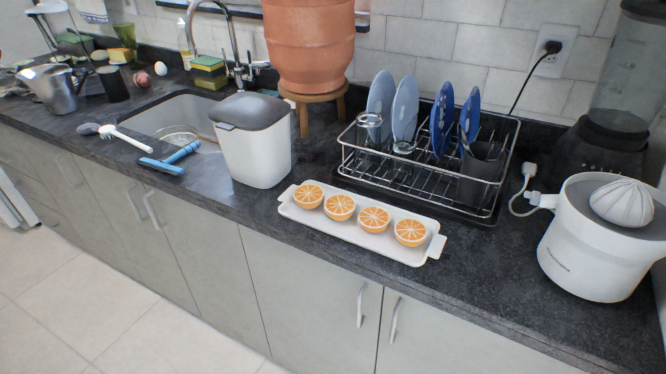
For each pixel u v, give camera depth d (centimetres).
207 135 145.8
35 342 151.3
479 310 60.5
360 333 89.5
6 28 168.5
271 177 84.9
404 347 83.0
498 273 65.8
